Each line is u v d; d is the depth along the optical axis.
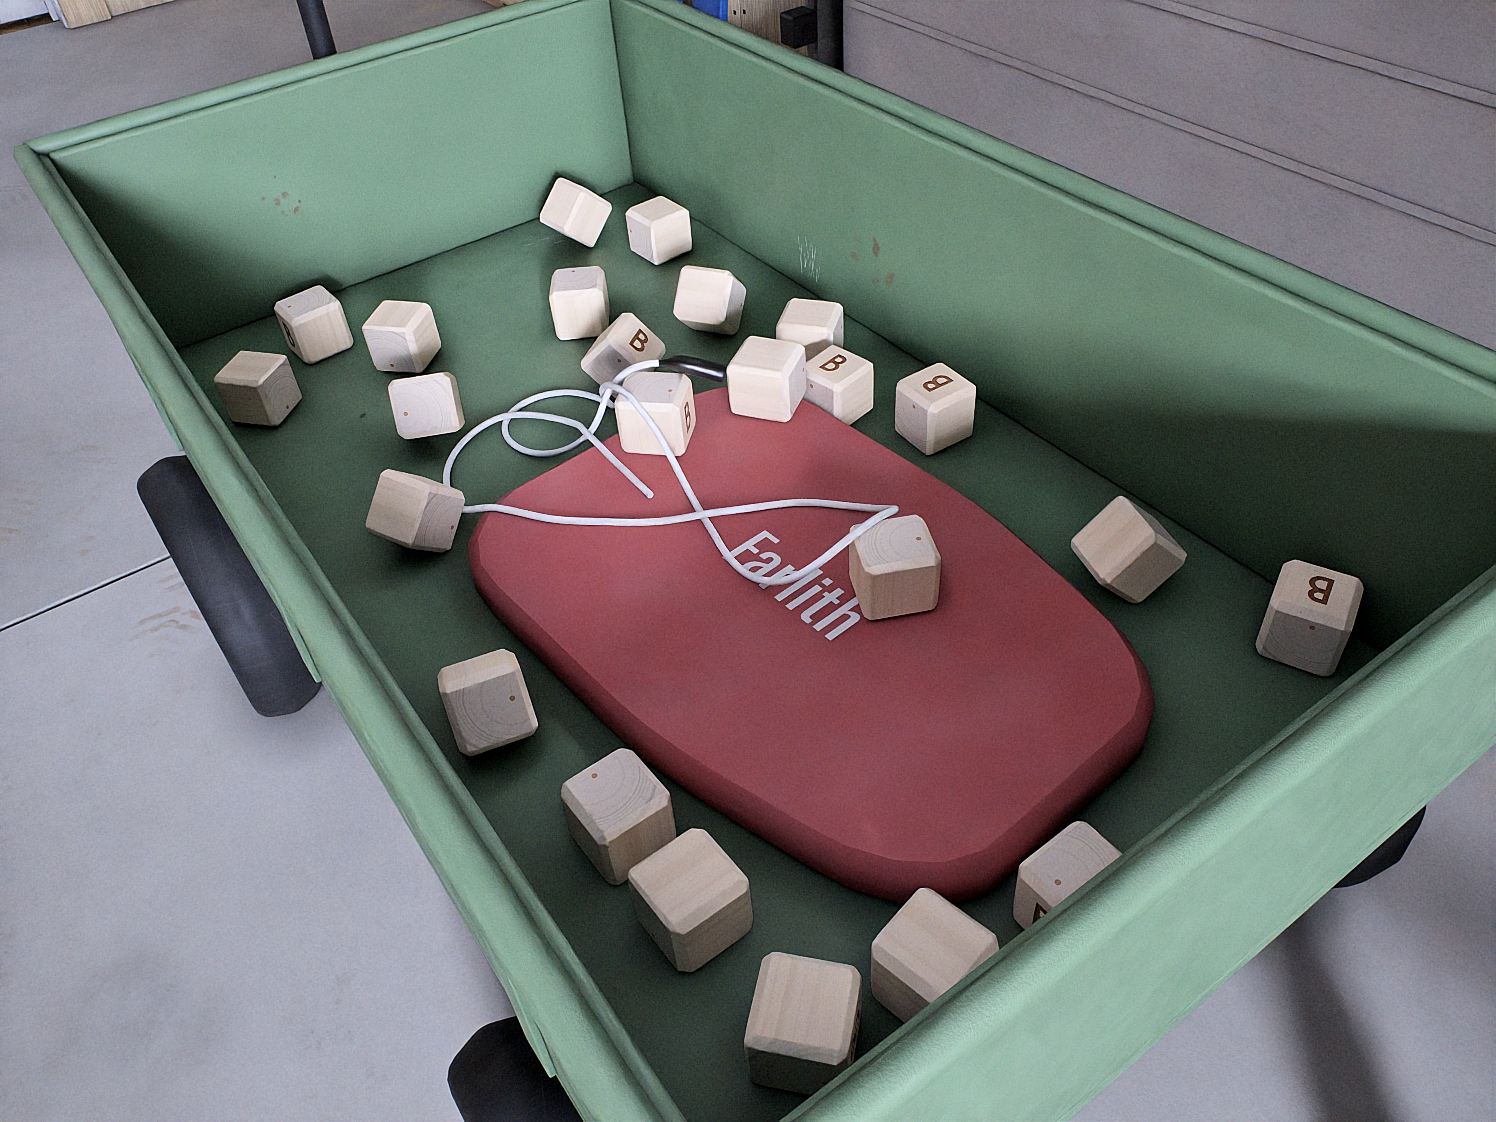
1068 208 0.730
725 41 0.966
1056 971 0.356
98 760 1.055
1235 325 0.665
